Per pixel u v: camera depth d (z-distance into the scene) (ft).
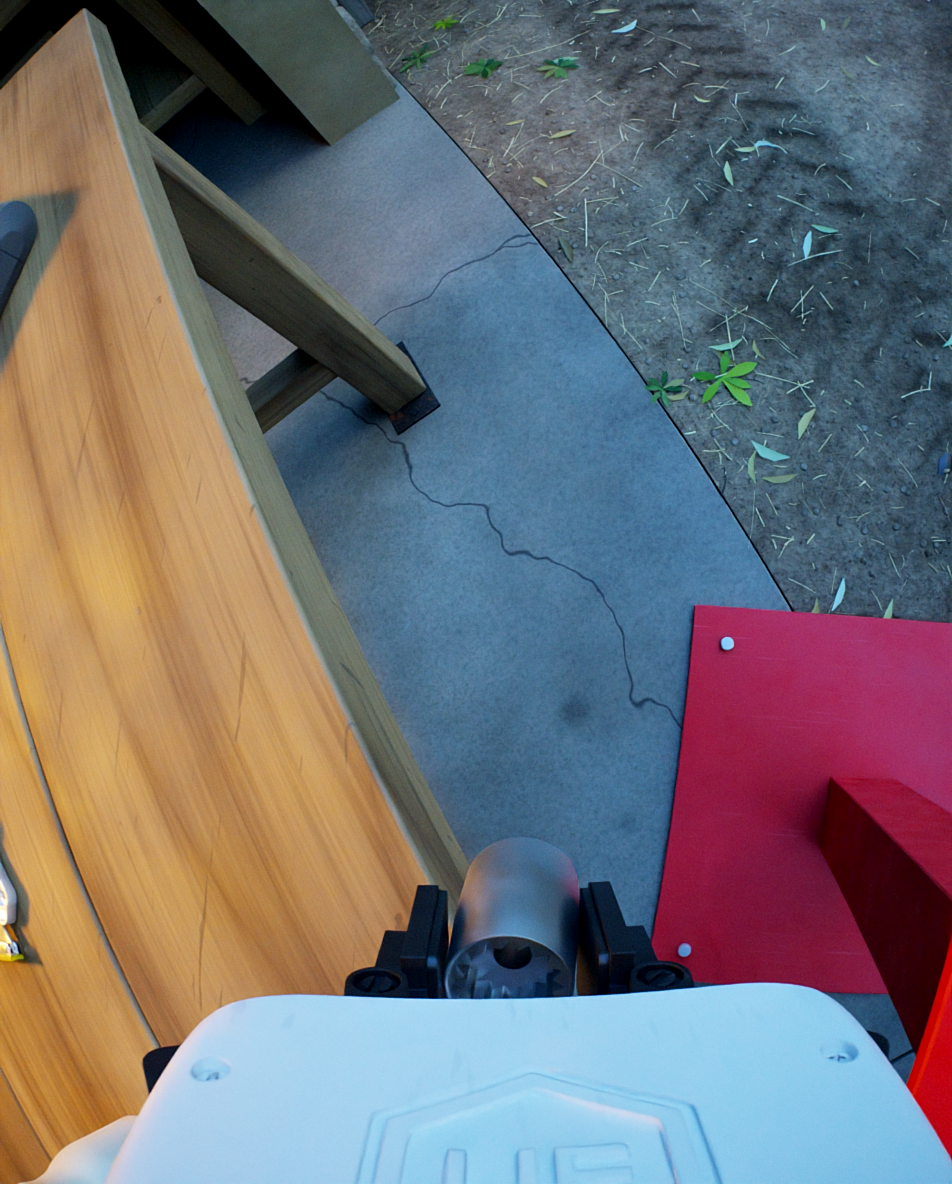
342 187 4.325
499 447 3.729
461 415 3.823
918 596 2.955
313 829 0.914
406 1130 0.221
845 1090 0.219
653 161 3.630
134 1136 0.207
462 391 3.838
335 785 0.910
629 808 3.297
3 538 1.213
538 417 3.678
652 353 3.520
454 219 4.000
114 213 1.234
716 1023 0.284
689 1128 0.215
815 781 2.984
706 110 3.555
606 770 3.357
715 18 3.591
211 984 0.944
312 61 3.701
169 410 1.087
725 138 3.499
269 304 2.738
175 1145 0.202
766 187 3.394
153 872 0.999
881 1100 0.207
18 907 1.108
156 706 1.025
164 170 1.922
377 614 3.847
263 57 3.509
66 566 1.132
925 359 3.032
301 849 0.917
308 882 0.908
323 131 4.274
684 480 3.394
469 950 0.472
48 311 1.261
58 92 1.462
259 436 1.145
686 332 3.470
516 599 3.605
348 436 4.041
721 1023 0.283
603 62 3.818
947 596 2.903
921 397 3.029
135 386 1.125
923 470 3.000
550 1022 0.298
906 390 3.058
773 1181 0.174
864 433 3.118
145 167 1.327
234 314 4.473
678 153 3.585
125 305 1.169
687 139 3.576
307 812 0.919
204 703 0.994
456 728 3.629
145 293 1.153
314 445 4.111
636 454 3.487
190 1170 0.189
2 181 1.472
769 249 3.361
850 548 3.093
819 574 3.132
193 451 1.057
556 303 3.719
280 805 0.934
